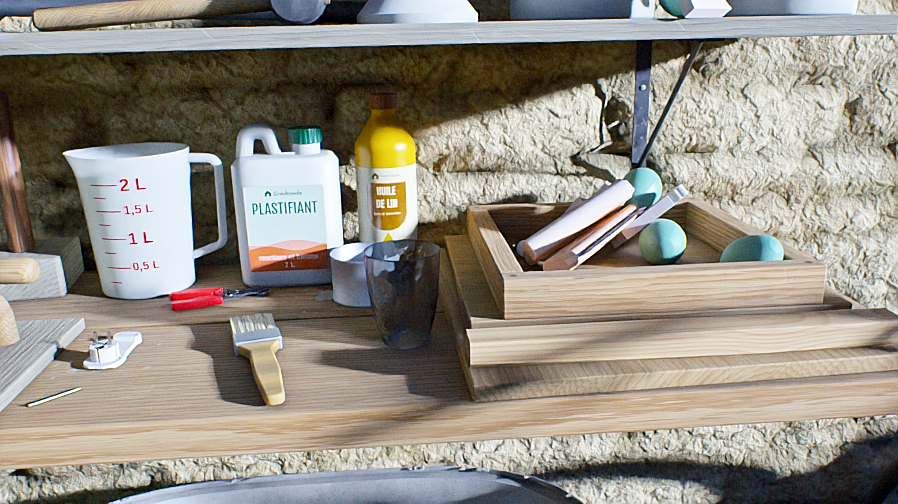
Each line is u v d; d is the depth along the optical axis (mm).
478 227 994
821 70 1148
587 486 1307
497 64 1110
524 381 695
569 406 701
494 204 1168
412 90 1105
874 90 1163
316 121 1112
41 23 812
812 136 1177
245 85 1094
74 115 1082
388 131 1014
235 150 1110
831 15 819
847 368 731
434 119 1105
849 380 721
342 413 684
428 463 1286
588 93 1124
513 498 1149
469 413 694
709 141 1152
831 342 744
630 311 802
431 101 1108
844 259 1237
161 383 747
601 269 809
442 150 1124
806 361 724
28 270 888
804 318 757
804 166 1196
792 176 1195
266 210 991
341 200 1125
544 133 1131
